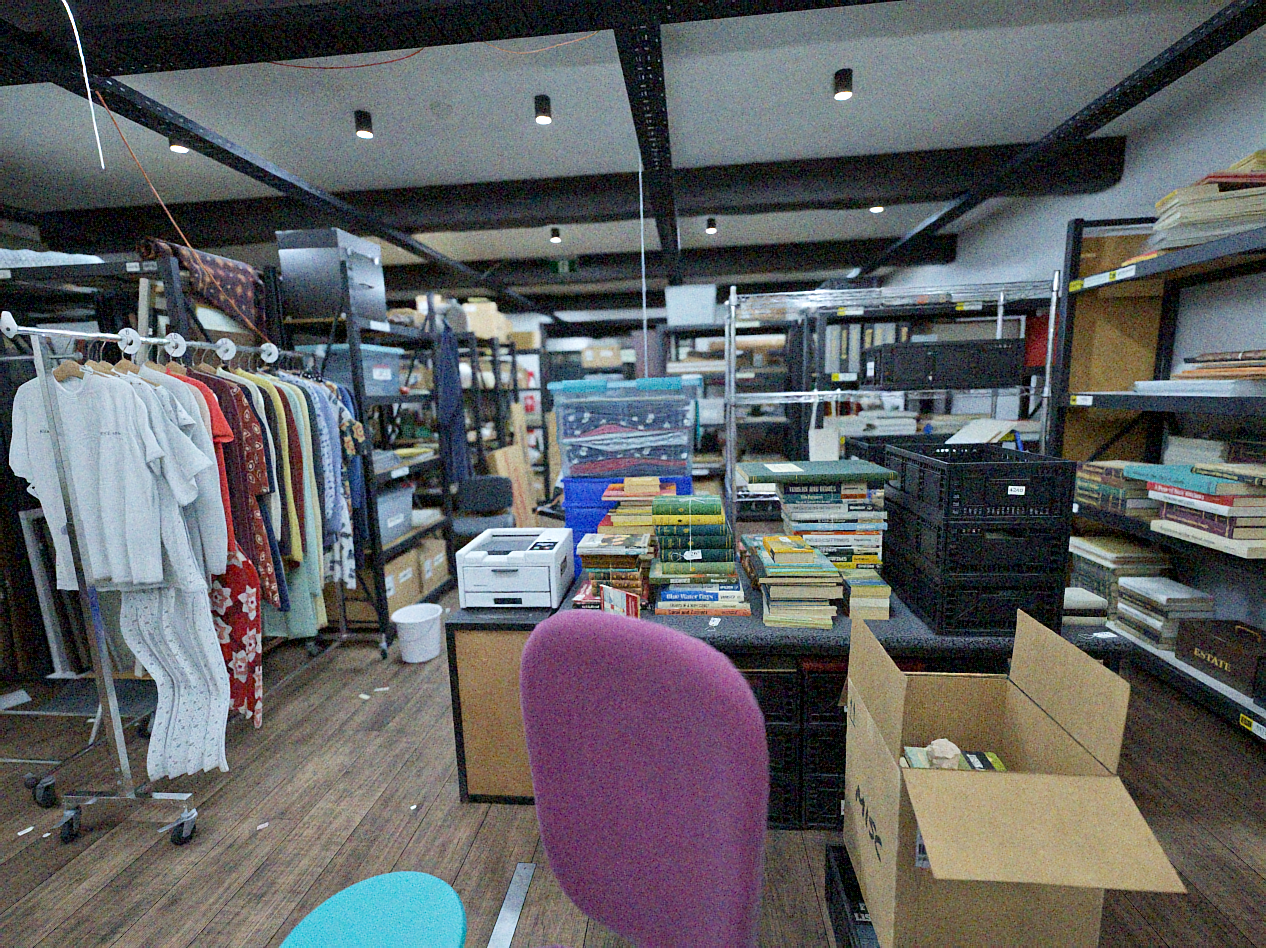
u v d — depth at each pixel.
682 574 2.026
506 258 6.439
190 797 2.018
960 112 3.251
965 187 3.790
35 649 3.149
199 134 2.496
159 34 1.845
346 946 1.140
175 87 2.749
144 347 2.735
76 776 2.399
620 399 2.622
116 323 3.455
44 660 3.135
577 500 2.691
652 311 9.845
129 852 1.984
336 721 2.740
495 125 3.230
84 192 4.072
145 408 1.873
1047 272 4.461
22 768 2.464
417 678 3.130
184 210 4.336
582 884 1.095
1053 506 1.675
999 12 2.374
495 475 5.427
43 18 1.895
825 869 1.690
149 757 2.103
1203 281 3.030
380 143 3.417
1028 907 1.236
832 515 2.102
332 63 2.587
